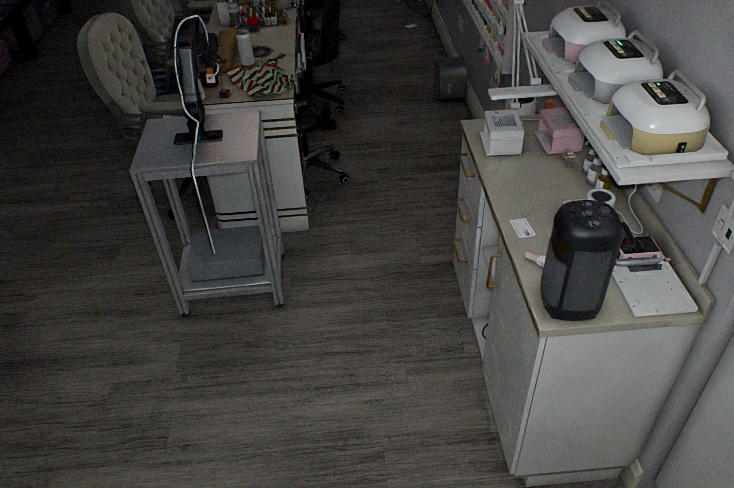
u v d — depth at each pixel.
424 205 3.370
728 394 1.605
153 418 2.413
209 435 2.346
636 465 2.047
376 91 4.392
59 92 4.578
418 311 2.783
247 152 2.344
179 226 2.900
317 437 2.321
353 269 3.008
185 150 2.372
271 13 3.335
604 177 1.961
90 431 2.380
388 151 3.793
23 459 2.300
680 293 1.631
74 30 5.490
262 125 2.627
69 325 2.803
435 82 4.300
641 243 1.733
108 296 2.934
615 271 1.703
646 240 1.742
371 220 3.290
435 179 3.550
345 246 3.139
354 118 4.115
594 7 1.880
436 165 3.658
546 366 1.678
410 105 4.219
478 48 3.637
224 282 2.761
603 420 1.880
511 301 1.860
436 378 2.502
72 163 3.833
